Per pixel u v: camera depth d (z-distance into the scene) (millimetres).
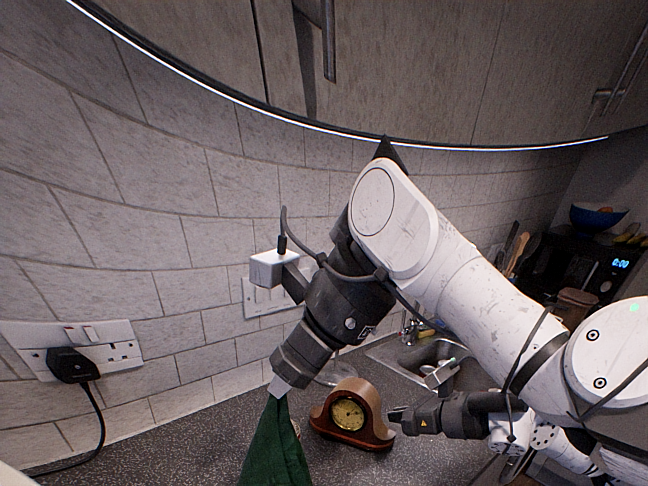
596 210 2053
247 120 739
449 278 358
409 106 580
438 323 1516
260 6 416
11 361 650
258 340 968
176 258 728
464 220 1455
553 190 2000
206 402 941
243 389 1013
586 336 291
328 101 482
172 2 375
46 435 722
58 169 610
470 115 695
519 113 817
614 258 1846
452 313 369
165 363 808
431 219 337
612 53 1028
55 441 736
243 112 732
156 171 669
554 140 995
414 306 1320
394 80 546
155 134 659
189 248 737
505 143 822
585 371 291
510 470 1792
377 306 428
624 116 1296
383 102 542
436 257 347
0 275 611
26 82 589
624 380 278
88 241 643
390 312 1375
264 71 428
